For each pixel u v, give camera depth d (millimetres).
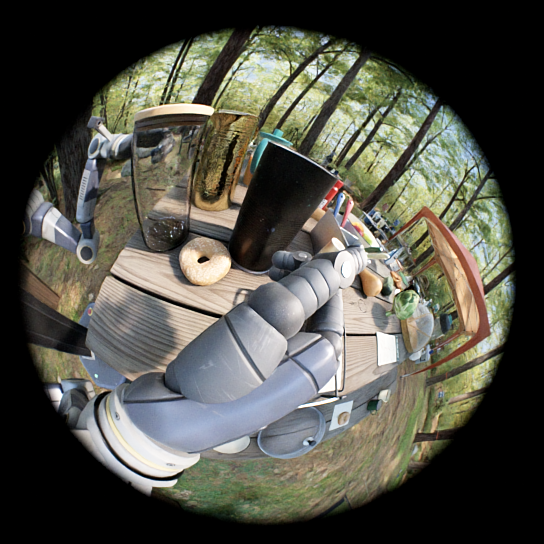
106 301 115
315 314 63
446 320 296
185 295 189
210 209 297
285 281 52
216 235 270
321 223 361
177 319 167
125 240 806
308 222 456
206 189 253
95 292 484
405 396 1005
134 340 119
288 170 114
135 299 147
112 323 108
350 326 287
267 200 147
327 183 122
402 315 308
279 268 109
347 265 56
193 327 172
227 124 136
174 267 202
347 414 377
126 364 93
